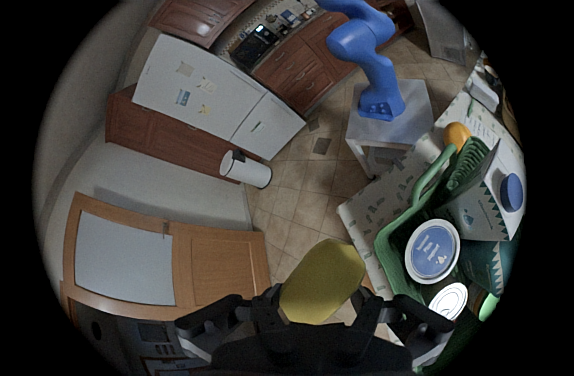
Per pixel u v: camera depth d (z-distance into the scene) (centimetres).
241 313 7.3
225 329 5.5
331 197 115.6
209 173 182.0
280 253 138.1
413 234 14.0
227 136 139.3
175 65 63.9
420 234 13.4
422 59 50.0
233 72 85.4
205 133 135.7
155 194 110.9
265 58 89.8
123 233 58.6
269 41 85.3
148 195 103.7
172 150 134.3
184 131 123.8
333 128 130.1
